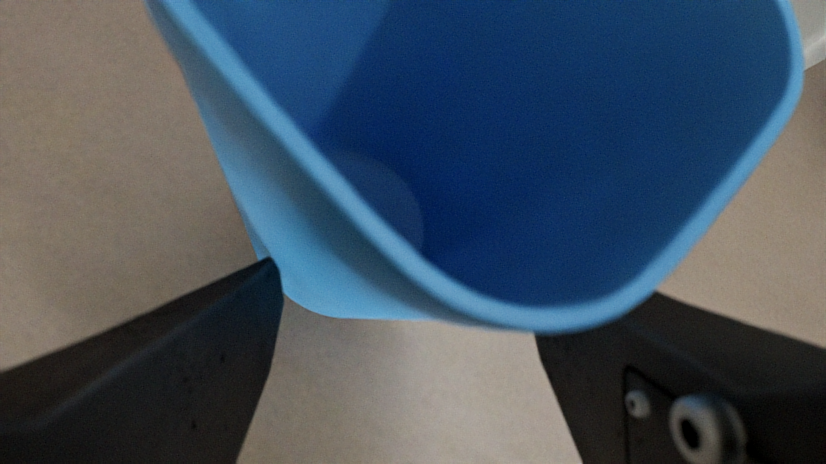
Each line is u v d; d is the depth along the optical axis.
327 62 0.108
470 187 0.125
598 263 0.054
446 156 0.129
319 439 0.126
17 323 0.115
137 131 0.134
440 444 0.134
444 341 0.142
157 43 0.142
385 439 0.130
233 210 0.135
